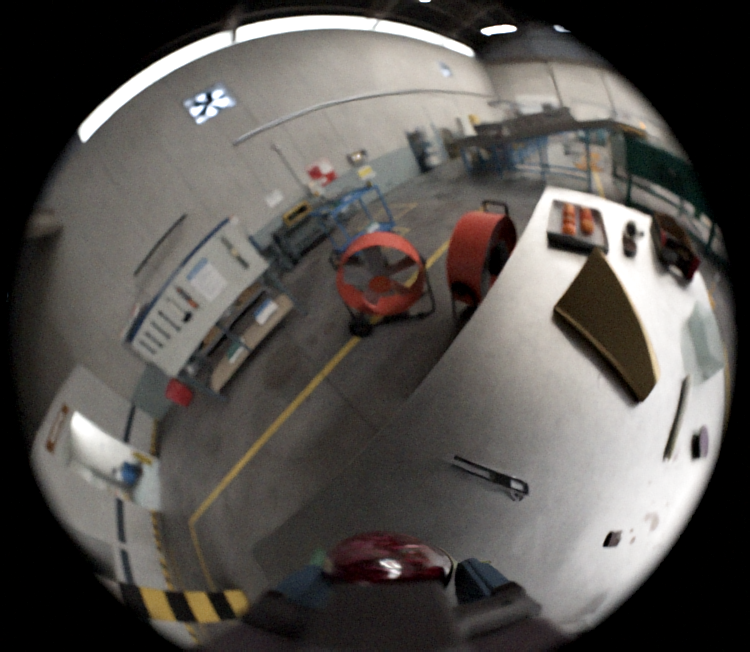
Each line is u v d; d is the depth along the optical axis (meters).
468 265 1.010
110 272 1.670
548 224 0.487
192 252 1.386
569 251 0.431
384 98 3.315
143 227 1.911
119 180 0.999
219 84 1.118
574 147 3.579
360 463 0.379
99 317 1.689
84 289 1.229
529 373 0.335
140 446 2.141
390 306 1.672
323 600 0.051
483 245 0.914
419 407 0.404
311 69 1.908
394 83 3.084
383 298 1.888
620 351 0.213
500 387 0.350
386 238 1.331
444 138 5.112
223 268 1.659
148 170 1.402
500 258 1.032
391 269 1.513
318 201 3.937
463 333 0.459
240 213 3.158
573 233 0.421
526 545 0.157
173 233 2.425
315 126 3.017
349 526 0.299
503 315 0.435
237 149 2.410
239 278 1.808
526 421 0.290
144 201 1.683
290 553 0.282
